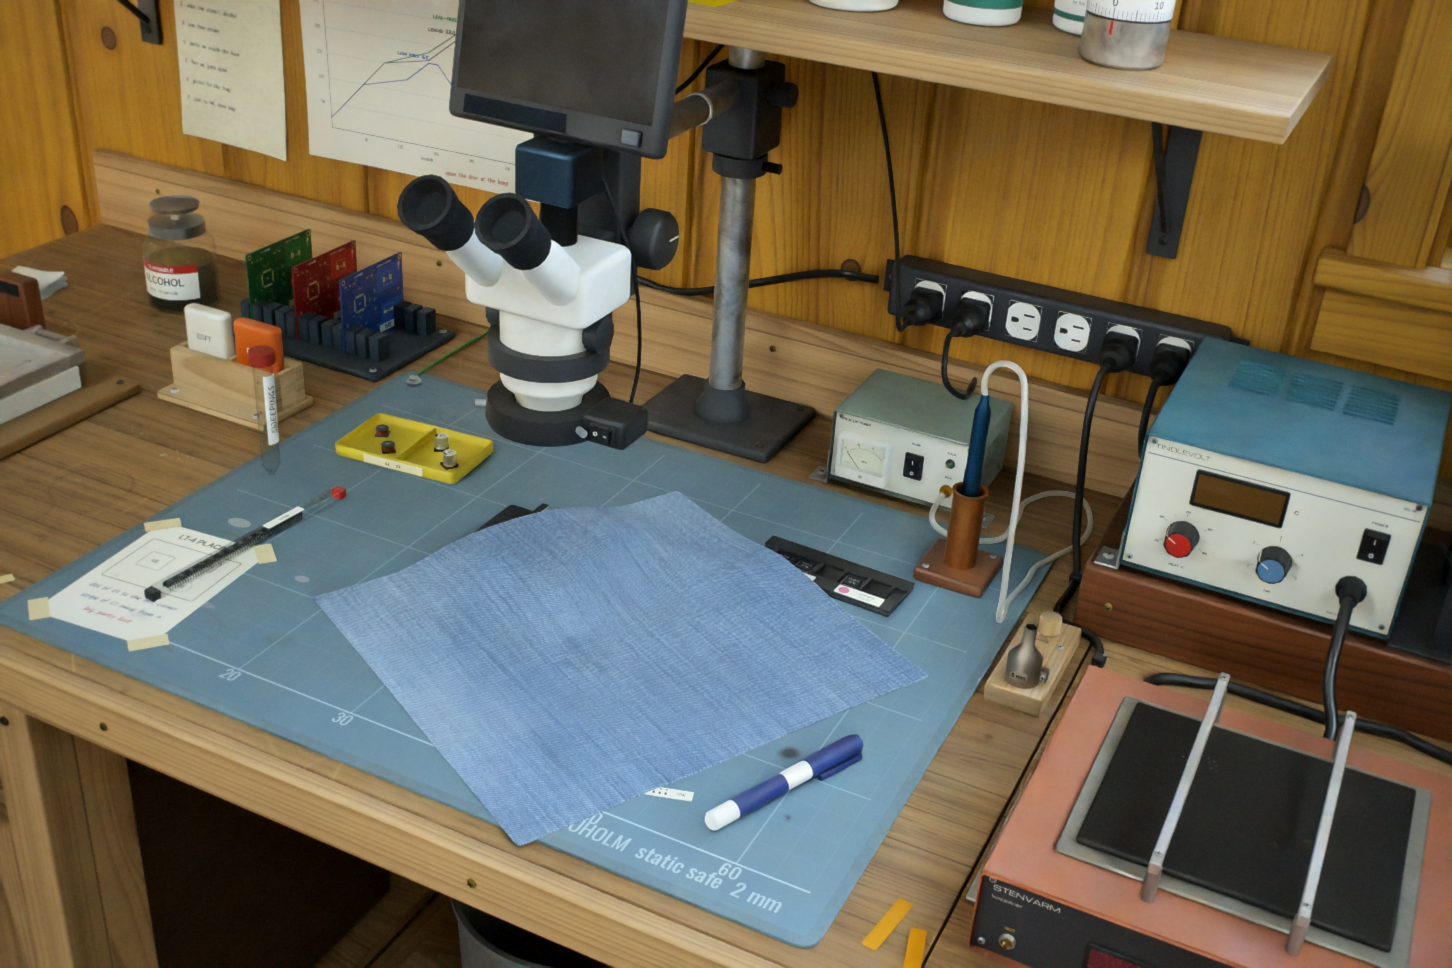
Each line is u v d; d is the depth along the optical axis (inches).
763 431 58.60
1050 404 56.48
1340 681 45.56
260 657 44.66
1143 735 39.23
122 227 74.09
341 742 41.56
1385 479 43.57
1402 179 48.26
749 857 38.67
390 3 63.03
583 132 42.68
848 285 59.11
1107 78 43.44
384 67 64.45
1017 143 53.91
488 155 63.94
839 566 50.60
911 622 48.43
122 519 51.02
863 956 36.18
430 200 41.22
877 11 49.34
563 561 48.48
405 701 43.20
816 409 61.00
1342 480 43.35
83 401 57.18
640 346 46.79
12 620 45.48
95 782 50.90
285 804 40.78
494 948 58.18
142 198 72.69
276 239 70.00
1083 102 43.25
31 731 47.70
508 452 56.55
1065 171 53.56
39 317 60.89
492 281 44.08
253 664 44.34
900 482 54.96
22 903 53.87
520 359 44.68
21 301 60.14
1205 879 34.73
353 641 45.54
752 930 36.67
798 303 60.39
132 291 67.59
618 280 44.76
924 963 36.38
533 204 64.19
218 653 44.69
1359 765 39.24
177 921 61.69
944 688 45.48
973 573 50.34
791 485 55.74
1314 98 49.08
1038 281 55.64
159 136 71.77
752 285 60.24
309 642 45.45
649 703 43.84
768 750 42.42
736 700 44.22
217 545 49.74
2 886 54.01
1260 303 52.46
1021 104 53.29
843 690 44.97
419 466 54.30
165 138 71.65
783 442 58.27
